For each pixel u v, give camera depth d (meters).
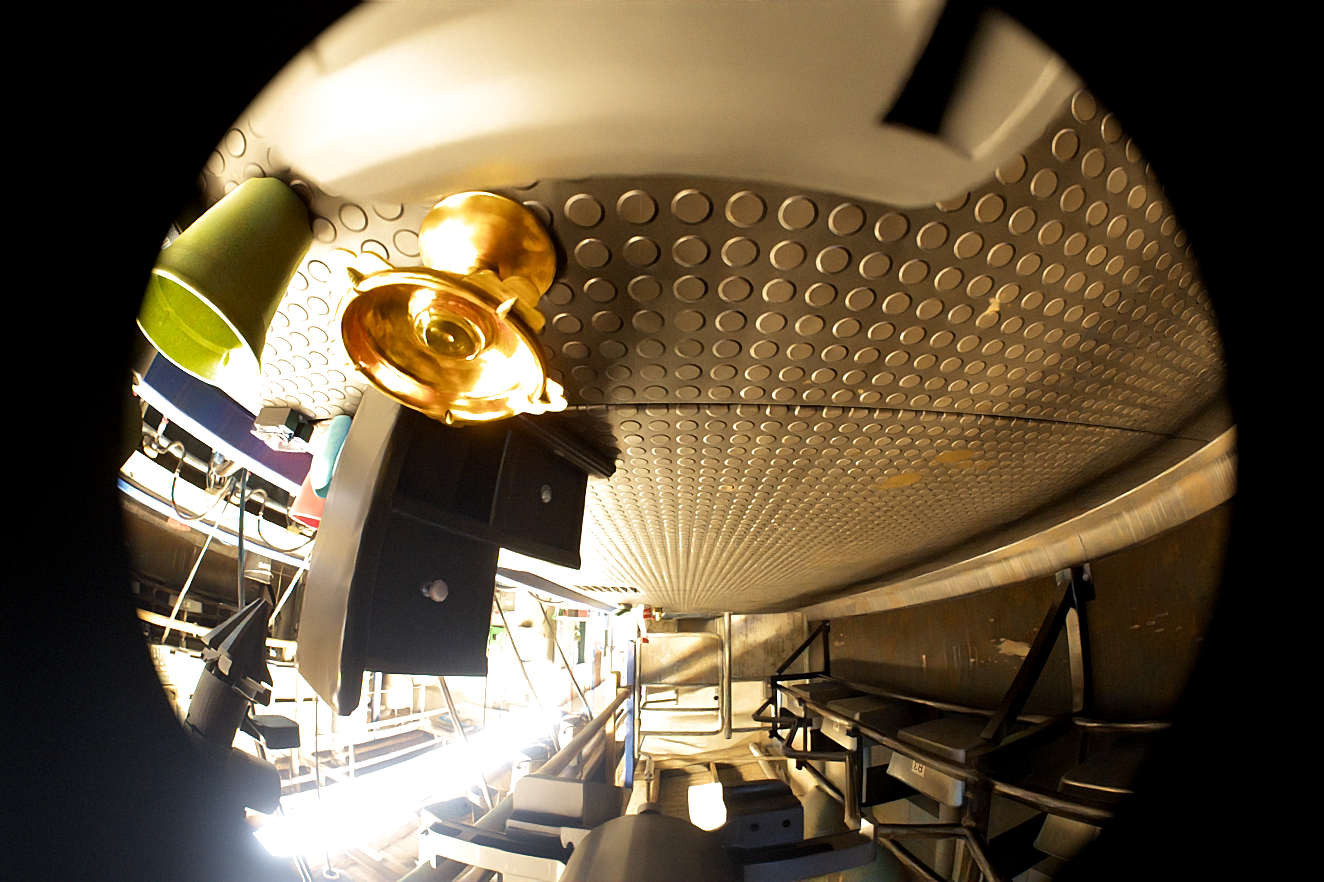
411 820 2.160
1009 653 0.975
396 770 2.395
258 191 0.086
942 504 0.547
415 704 4.667
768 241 0.168
